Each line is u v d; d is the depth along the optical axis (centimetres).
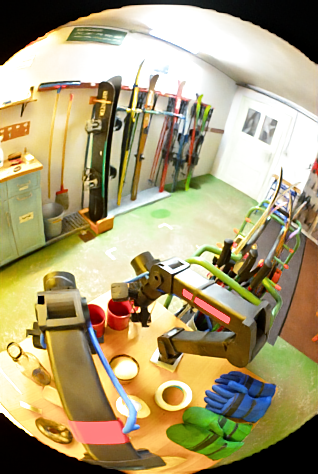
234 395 49.0
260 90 298.4
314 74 76.8
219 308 38.1
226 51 154.6
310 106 209.4
